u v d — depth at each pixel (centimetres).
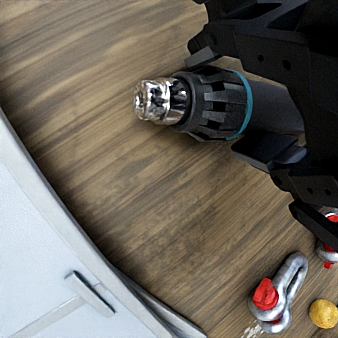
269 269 23.5
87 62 10.5
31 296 9.5
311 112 5.8
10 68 9.0
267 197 19.5
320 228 8.7
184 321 17.5
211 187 16.1
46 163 10.8
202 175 15.4
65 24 9.5
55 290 10.0
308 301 34.2
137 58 11.5
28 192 8.3
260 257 21.8
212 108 10.1
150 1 10.9
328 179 5.8
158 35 11.7
